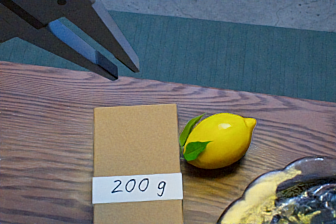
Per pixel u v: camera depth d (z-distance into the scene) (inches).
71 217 25.96
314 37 69.99
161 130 26.26
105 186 25.24
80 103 28.21
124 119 26.52
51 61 69.55
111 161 25.73
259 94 28.19
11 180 26.72
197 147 25.15
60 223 25.86
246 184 26.38
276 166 26.69
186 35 70.51
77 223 25.84
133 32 70.86
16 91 28.55
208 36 70.39
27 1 14.16
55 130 27.67
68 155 27.14
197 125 25.88
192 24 71.18
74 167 26.90
